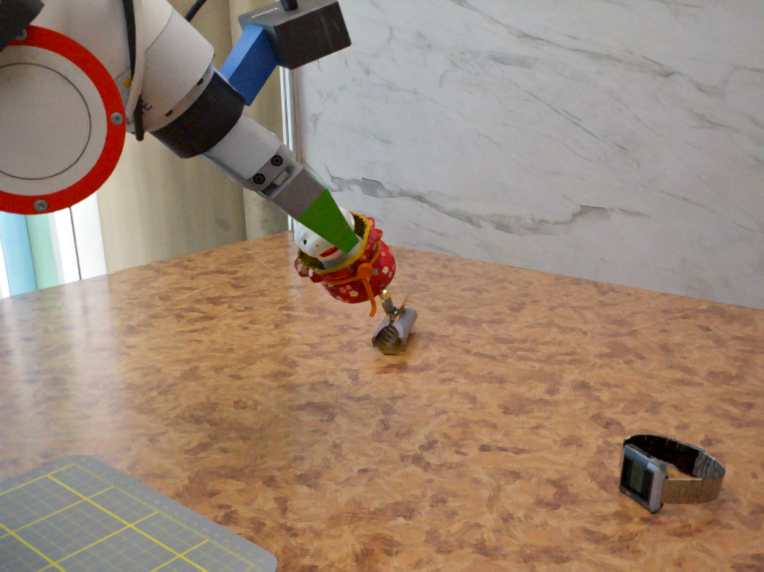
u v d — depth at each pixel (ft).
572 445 1.949
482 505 1.698
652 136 3.026
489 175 3.532
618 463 1.861
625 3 2.963
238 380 2.371
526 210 3.457
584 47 3.106
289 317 2.930
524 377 2.359
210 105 1.598
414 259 3.720
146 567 1.498
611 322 2.821
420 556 1.530
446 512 1.675
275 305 3.073
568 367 2.428
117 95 1.104
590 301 3.059
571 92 3.187
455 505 1.700
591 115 3.159
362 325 2.831
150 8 1.471
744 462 1.857
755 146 2.803
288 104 4.120
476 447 1.947
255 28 1.668
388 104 3.788
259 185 1.578
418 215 3.845
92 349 2.641
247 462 1.893
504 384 2.312
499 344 2.627
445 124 3.611
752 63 2.741
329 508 1.696
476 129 3.513
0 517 1.669
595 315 2.897
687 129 2.937
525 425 2.057
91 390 2.317
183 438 2.017
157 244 4.730
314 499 1.732
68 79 1.054
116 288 3.332
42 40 1.022
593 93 3.130
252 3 4.652
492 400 2.207
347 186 4.092
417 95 3.668
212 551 1.543
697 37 2.833
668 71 2.927
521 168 3.420
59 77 1.046
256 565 1.499
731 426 2.034
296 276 3.468
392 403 2.199
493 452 1.922
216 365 2.488
